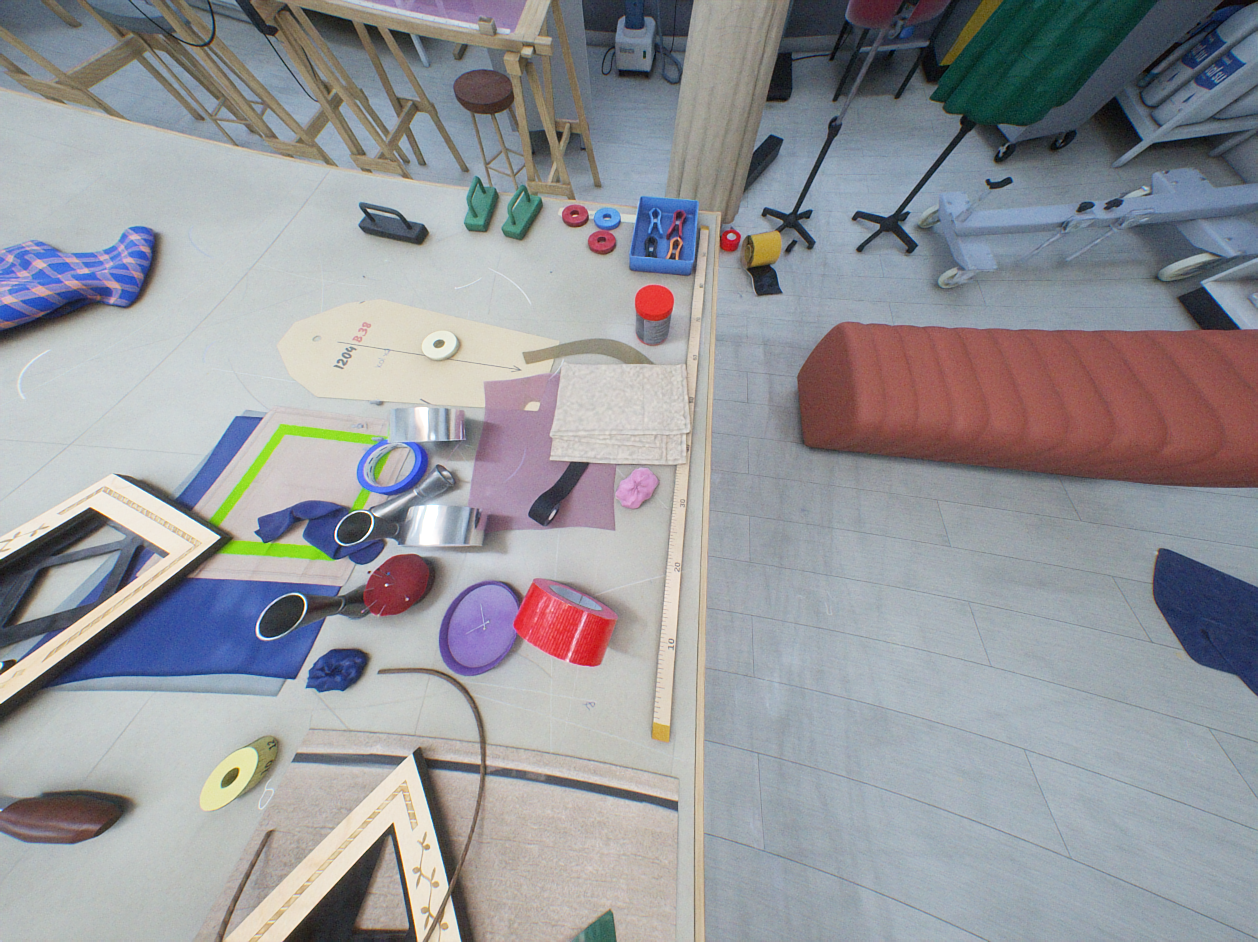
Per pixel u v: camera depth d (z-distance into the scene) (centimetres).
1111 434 108.6
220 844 41.5
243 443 59.5
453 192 87.0
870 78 274.1
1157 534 139.7
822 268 198.8
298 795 42.2
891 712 116.2
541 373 64.9
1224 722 119.8
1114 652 124.8
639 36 266.3
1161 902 105.9
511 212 76.8
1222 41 204.7
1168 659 124.9
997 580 132.0
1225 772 115.7
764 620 125.7
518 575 50.5
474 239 80.3
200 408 62.2
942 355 118.9
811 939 99.6
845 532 138.2
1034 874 105.6
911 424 111.5
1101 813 110.6
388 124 255.2
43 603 51.1
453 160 241.3
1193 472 115.1
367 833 39.1
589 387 61.7
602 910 38.3
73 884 41.5
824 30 283.3
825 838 105.5
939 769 111.7
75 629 47.8
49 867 42.1
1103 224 180.8
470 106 177.9
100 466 58.3
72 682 47.6
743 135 160.4
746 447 153.4
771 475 148.0
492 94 177.3
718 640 123.2
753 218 217.2
